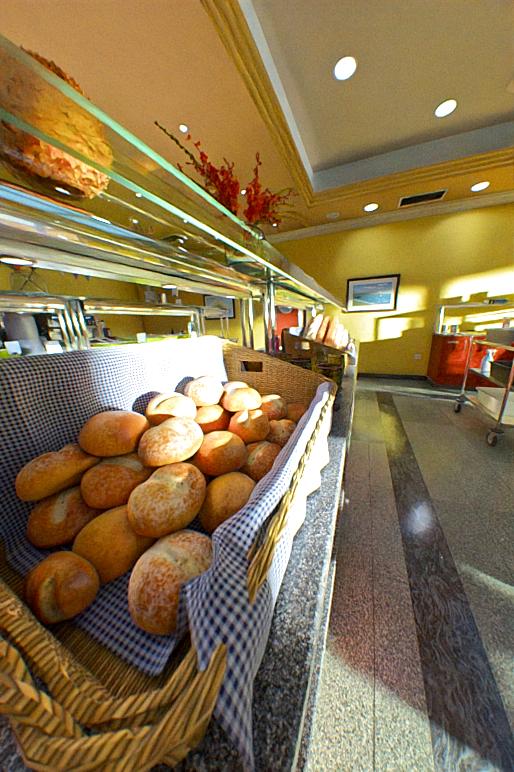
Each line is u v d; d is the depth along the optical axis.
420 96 1.979
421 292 3.633
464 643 0.707
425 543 1.069
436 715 0.563
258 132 1.921
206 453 0.312
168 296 5.737
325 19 1.424
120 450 0.286
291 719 0.138
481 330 3.448
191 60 1.340
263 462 0.350
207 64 1.369
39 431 0.290
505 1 1.294
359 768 0.490
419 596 0.855
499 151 2.301
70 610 0.174
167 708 0.094
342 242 3.893
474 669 0.644
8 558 0.237
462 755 0.492
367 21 1.435
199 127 1.842
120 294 5.695
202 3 1.081
